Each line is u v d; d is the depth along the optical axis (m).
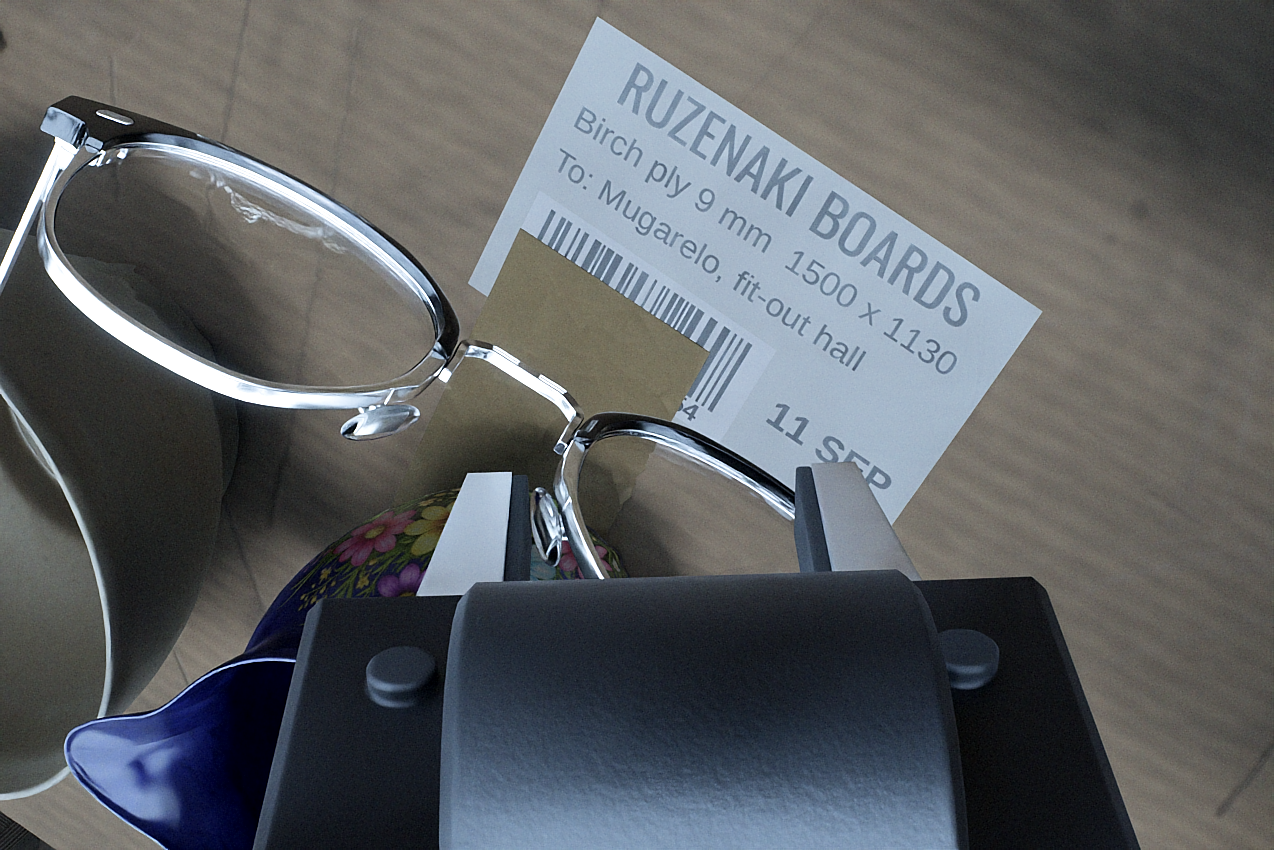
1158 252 0.399
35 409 0.413
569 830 0.110
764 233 0.436
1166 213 0.395
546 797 0.110
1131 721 0.450
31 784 0.470
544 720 0.114
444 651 0.151
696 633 0.119
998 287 0.418
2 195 0.530
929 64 0.403
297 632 0.406
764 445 0.460
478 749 0.112
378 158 0.471
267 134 0.482
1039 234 0.409
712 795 0.110
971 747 0.138
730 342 0.452
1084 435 0.424
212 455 0.484
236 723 0.448
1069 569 0.440
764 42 0.416
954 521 0.447
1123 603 0.438
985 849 0.128
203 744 0.439
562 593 0.126
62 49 0.499
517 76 0.445
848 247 0.429
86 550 0.550
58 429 0.416
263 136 0.483
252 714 0.457
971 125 0.405
